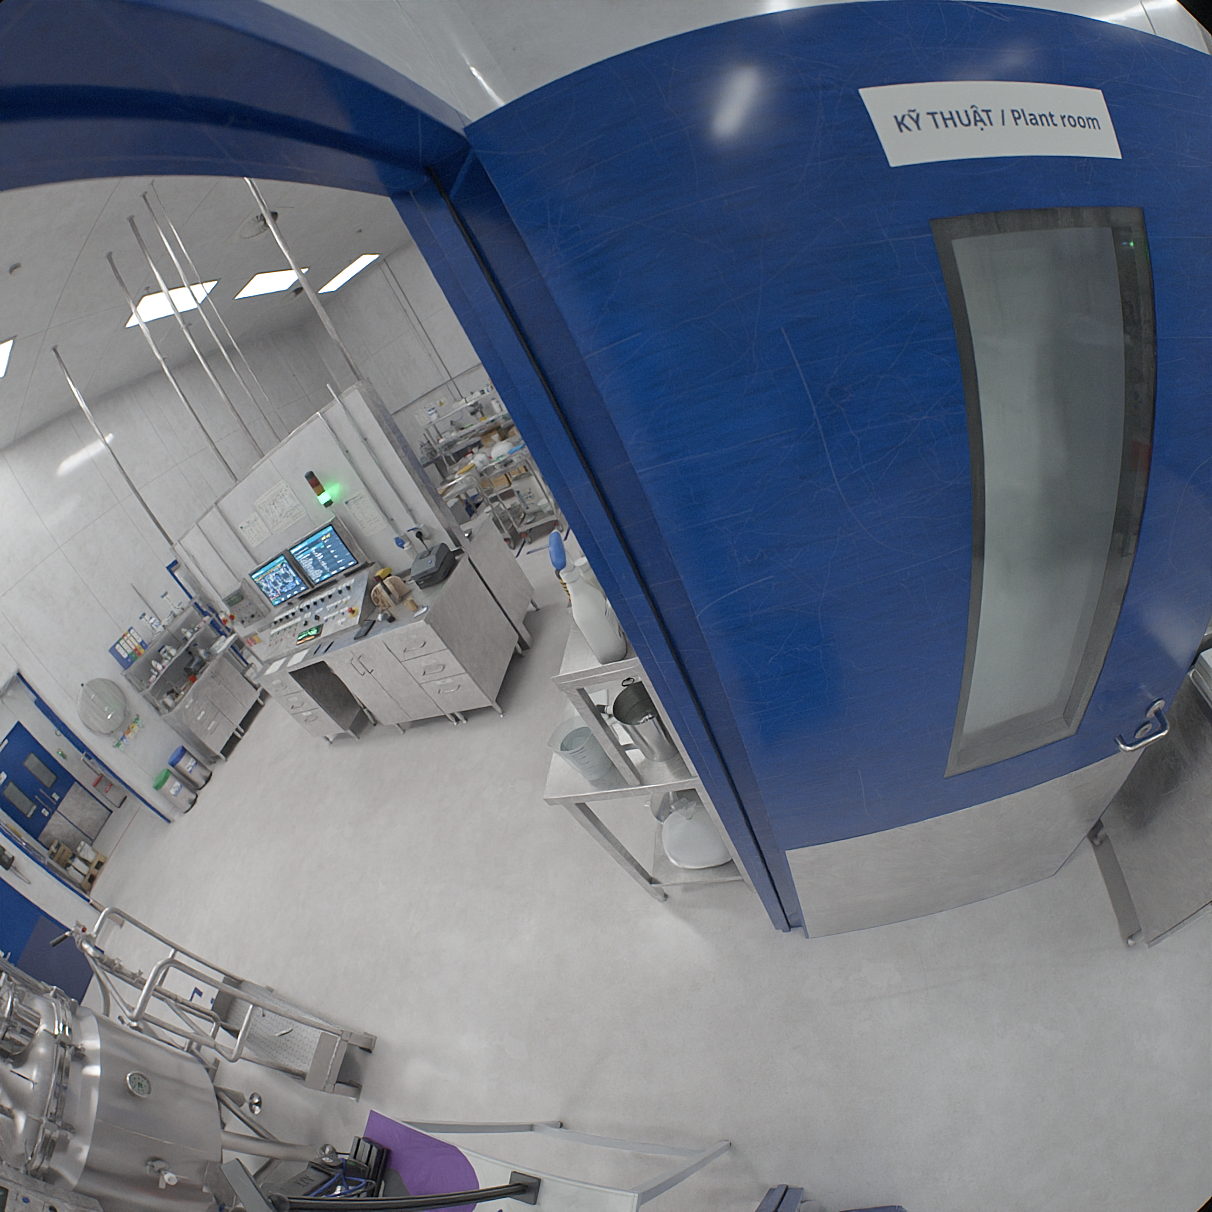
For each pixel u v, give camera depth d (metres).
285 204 3.188
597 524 0.545
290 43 0.095
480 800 2.596
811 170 0.258
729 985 1.349
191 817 3.910
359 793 3.092
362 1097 1.316
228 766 4.421
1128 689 0.516
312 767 3.630
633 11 0.254
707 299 0.348
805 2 0.208
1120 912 0.770
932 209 0.250
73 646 3.378
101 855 4.056
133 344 3.488
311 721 3.460
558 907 1.885
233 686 4.863
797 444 0.416
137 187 1.529
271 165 0.175
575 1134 0.935
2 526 2.633
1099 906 0.839
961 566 0.459
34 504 3.023
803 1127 0.842
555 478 0.531
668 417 0.421
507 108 0.254
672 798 1.790
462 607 2.957
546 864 2.093
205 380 5.464
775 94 0.220
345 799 3.102
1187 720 0.565
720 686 0.697
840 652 0.562
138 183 1.501
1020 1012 0.776
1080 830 0.822
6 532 2.682
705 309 0.354
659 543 0.565
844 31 0.162
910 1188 0.519
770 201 0.284
